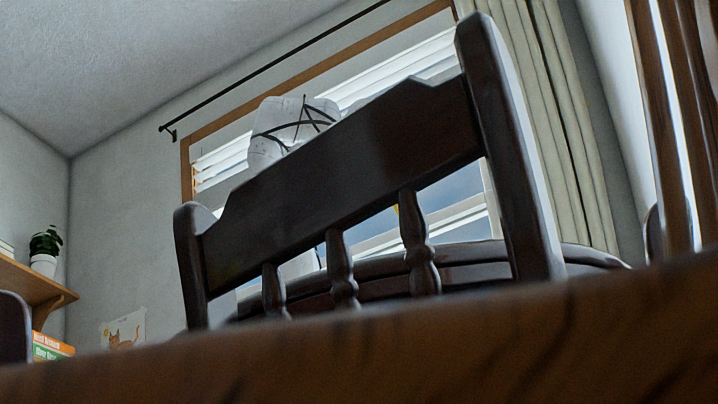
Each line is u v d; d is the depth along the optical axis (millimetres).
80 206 3411
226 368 93
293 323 94
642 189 1480
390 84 2387
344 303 697
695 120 338
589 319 80
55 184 3433
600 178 1680
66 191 3494
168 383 94
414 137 645
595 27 1631
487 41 578
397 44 2343
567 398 78
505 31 1978
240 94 2868
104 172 3350
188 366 94
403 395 85
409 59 2341
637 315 77
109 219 3236
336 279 707
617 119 1655
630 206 1694
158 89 3087
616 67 1449
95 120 3280
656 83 404
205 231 861
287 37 2768
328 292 879
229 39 2807
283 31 2758
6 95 3106
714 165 294
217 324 850
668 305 76
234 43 2827
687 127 343
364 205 685
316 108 1406
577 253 834
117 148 3329
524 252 542
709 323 72
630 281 80
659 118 395
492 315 86
